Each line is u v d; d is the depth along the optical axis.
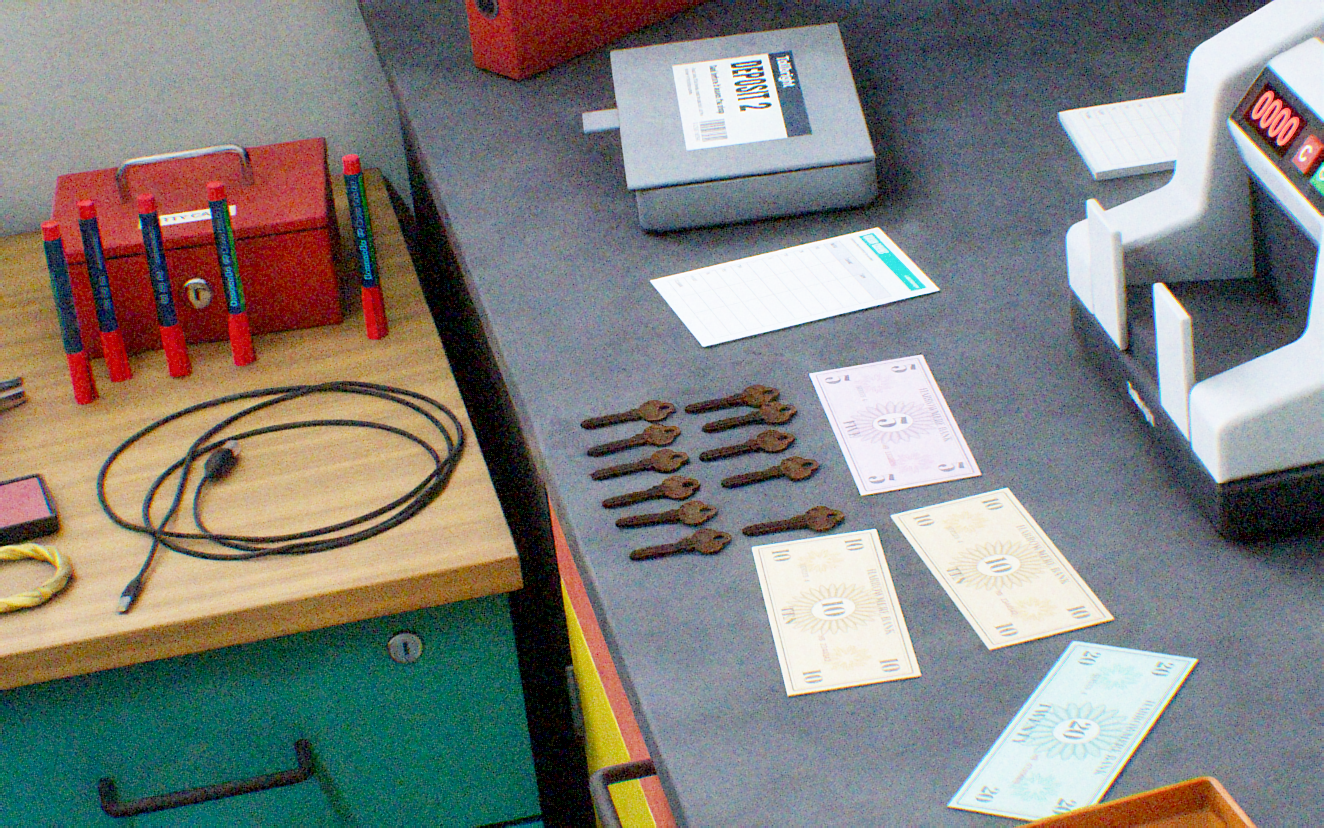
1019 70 2.557
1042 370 2.146
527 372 2.221
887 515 2.013
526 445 2.434
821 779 1.786
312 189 2.729
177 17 2.913
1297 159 1.978
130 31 2.910
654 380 2.192
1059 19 2.634
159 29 2.914
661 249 2.358
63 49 2.905
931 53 2.603
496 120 2.583
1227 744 1.771
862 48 2.626
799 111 2.436
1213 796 1.706
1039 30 2.620
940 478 2.041
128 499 2.512
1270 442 1.909
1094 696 1.821
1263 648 1.845
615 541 2.022
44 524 2.472
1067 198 2.357
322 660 2.408
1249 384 1.922
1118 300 2.052
